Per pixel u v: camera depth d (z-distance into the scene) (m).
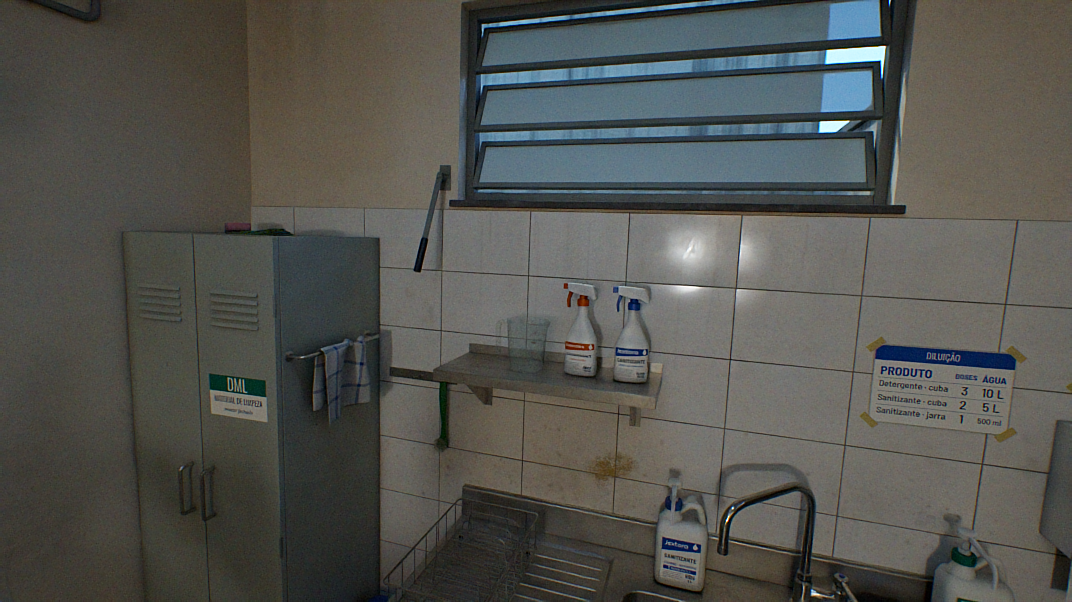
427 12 1.586
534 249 1.546
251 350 1.338
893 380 1.280
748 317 1.375
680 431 1.463
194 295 1.382
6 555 1.254
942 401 1.252
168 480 1.490
